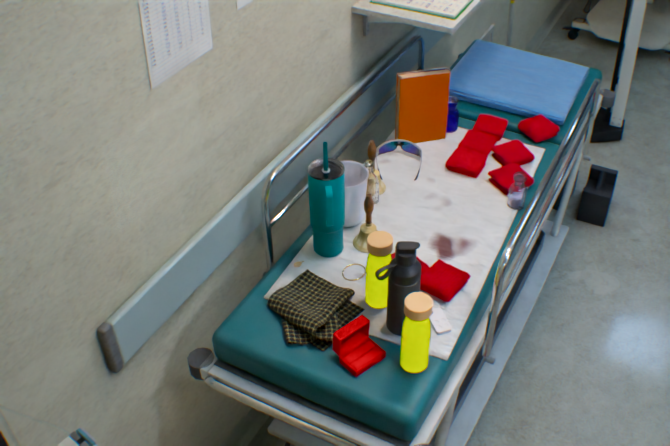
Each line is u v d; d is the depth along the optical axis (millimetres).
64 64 1310
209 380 1733
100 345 1645
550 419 2510
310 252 1998
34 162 1315
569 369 2681
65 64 1313
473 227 2069
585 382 2630
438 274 1875
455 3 2249
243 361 1765
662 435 2428
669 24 4628
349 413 1670
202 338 2049
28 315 1407
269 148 2081
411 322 1590
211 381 1727
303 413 1715
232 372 1810
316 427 1623
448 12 2196
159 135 1628
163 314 1796
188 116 1703
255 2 1804
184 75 1644
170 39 1558
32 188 1328
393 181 2239
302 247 2014
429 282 1854
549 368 2689
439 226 2076
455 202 2158
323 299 1846
